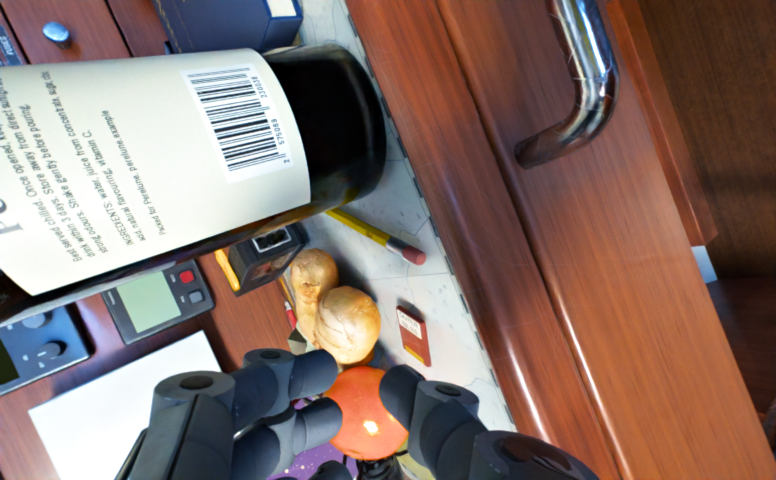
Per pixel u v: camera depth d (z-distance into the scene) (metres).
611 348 0.130
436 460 0.080
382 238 0.179
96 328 0.436
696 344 0.158
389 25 0.099
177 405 0.074
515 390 0.107
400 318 0.202
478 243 0.103
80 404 0.387
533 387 0.106
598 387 0.118
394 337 0.239
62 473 0.374
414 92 0.101
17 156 0.090
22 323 0.394
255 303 0.522
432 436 0.084
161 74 0.111
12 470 0.391
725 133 0.670
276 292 0.538
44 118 0.094
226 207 0.121
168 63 0.116
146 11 0.510
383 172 0.174
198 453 0.058
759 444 0.170
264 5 0.166
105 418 0.394
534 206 0.115
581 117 0.093
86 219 0.099
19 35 0.443
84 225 0.099
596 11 0.086
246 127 0.117
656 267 0.152
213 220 0.121
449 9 0.111
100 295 0.442
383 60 0.101
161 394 0.076
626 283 0.140
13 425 0.395
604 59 0.086
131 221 0.105
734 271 0.735
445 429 0.082
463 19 0.112
